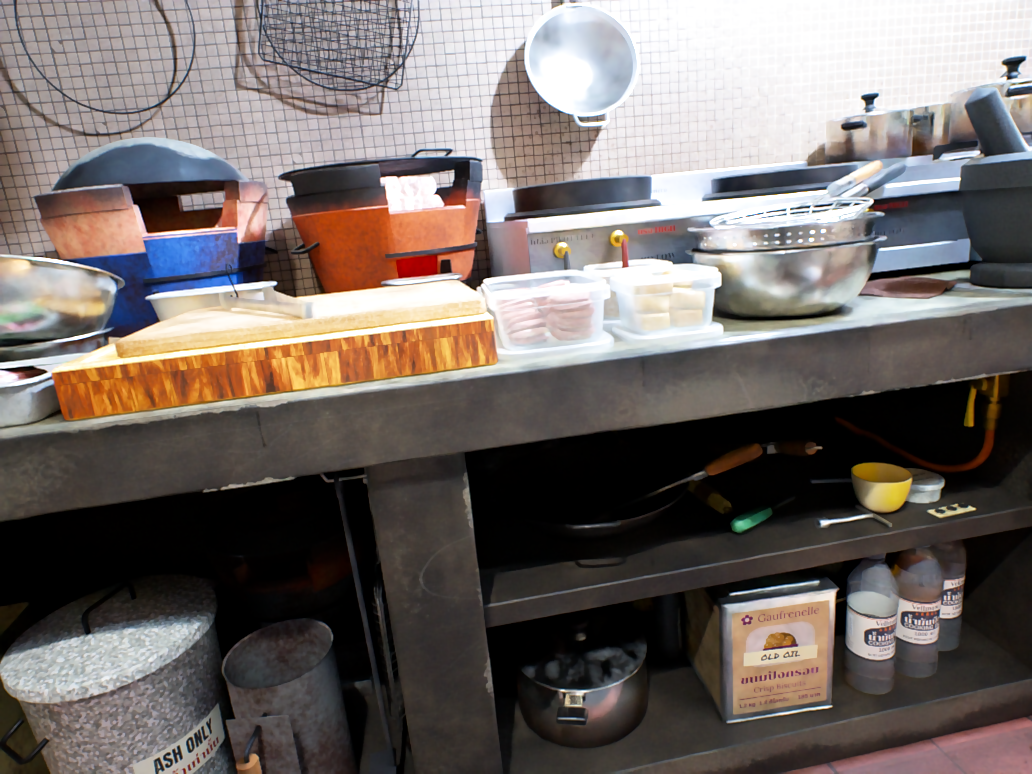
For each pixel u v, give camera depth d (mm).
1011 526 1117
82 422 753
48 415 791
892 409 1445
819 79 1682
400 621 896
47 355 943
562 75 1558
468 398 804
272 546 1312
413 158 1173
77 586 1641
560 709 1060
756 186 1343
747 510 1196
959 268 1294
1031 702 1171
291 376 794
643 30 1579
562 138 1608
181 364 767
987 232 998
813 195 1152
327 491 1614
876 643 1127
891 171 1168
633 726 1122
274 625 1070
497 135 1580
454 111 1551
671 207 1115
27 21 1367
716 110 1656
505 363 845
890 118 1508
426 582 888
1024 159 923
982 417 1213
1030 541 1149
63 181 1159
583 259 1122
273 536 1322
